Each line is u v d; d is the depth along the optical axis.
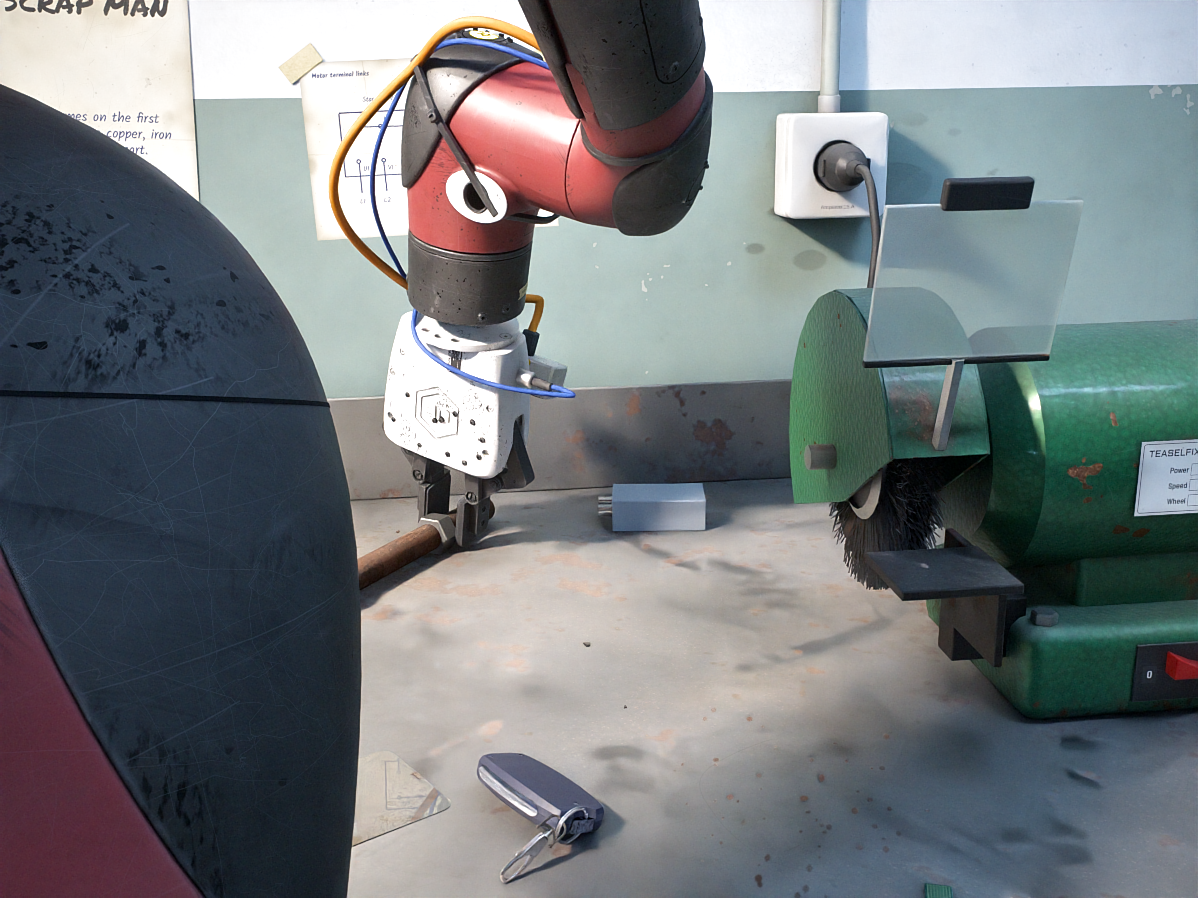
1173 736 0.664
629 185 0.693
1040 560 0.682
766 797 0.611
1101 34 1.077
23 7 0.964
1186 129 1.110
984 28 1.063
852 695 0.713
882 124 1.027
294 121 1.012
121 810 0.145
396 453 1.061
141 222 0.183
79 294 0.166
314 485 0.183
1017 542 0.669
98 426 0.158
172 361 0.170
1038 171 1.102
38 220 0.171
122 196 0.185
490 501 0.996
